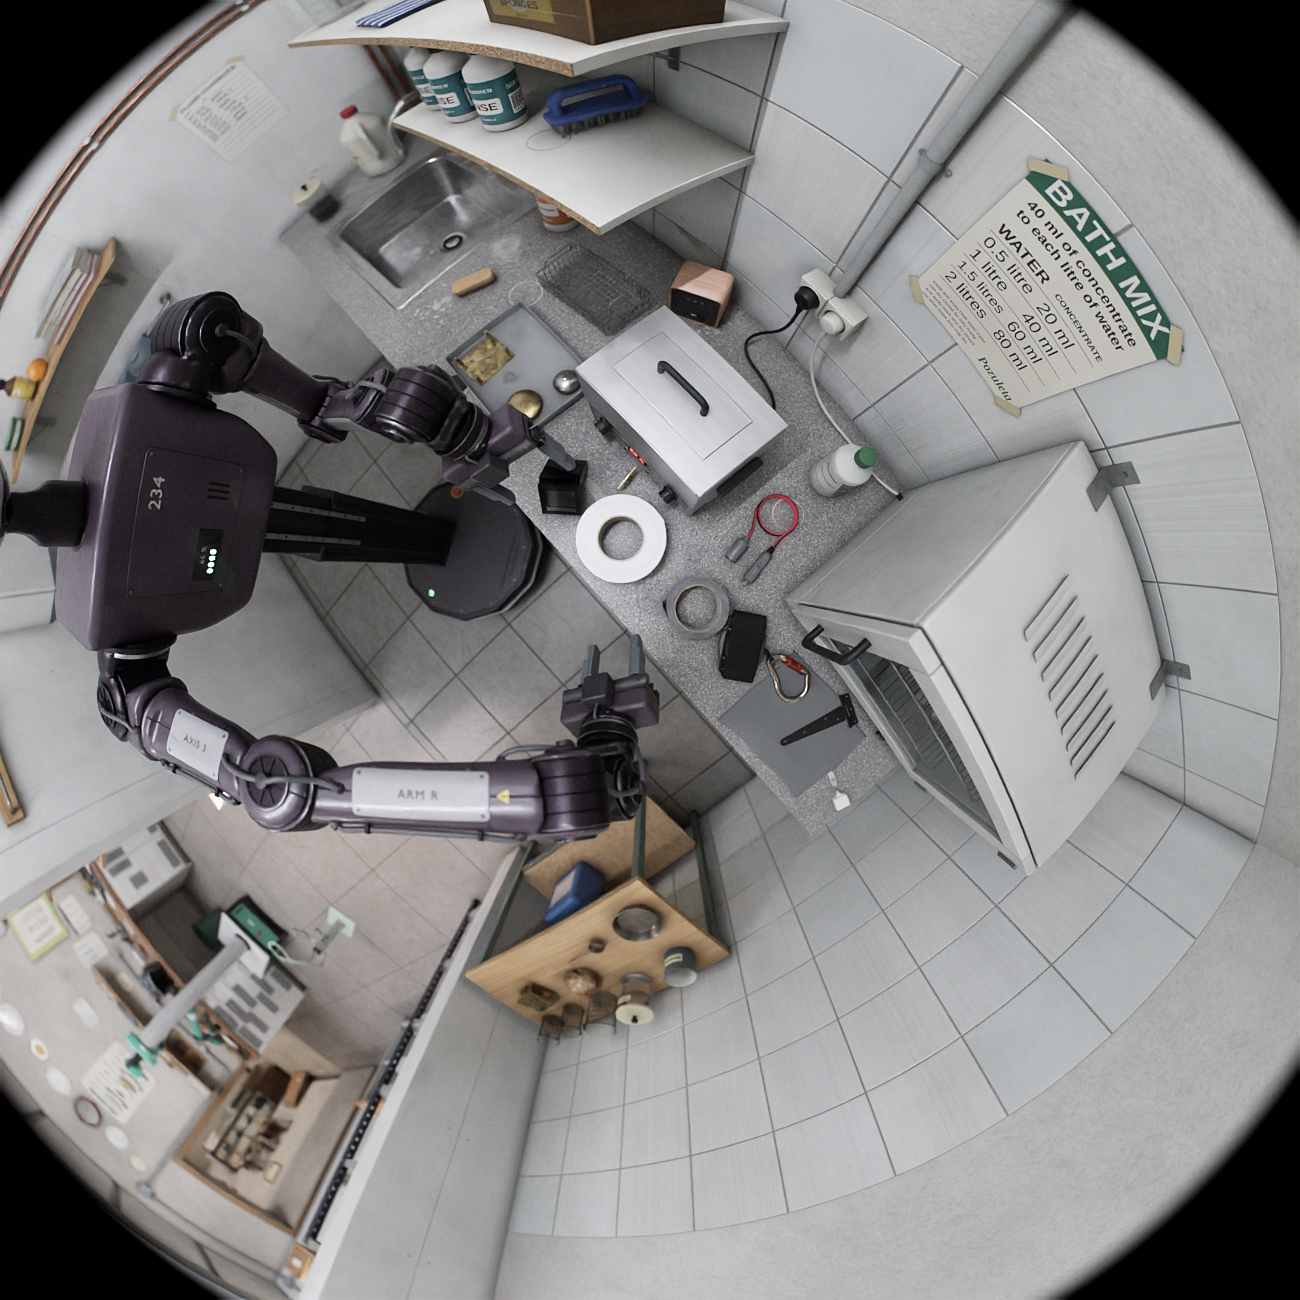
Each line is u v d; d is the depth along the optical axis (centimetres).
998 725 37.0
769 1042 70.6
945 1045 44.4
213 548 36.9
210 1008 137.7
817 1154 38.6
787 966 88.3
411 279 86.5
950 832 86.4
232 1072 128.9
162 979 125.9
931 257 31.9
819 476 73.2
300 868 201.2
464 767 36.9
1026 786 38.1
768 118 26.8
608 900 101.1
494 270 71.9
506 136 34.1
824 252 44.7
